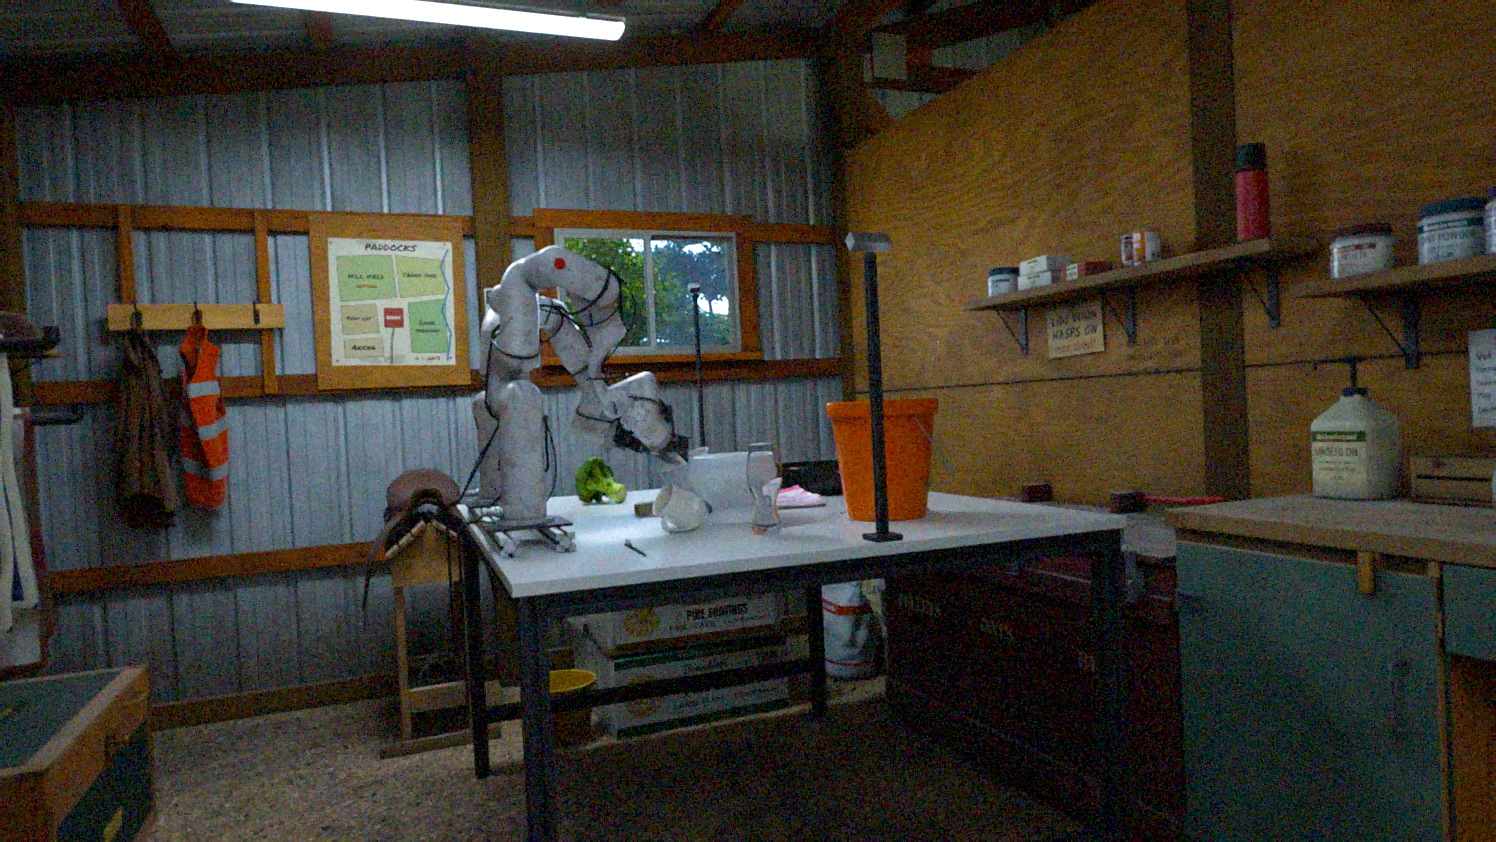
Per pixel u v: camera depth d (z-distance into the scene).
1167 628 2.157
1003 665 2.745
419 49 4.050
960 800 2.698
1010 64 3.426
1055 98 3.214
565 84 4.322
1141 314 2.905
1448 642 1.528
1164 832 2.173
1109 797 2.024
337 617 3.969
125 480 3.513
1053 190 3.248
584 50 4.315
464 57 4.106
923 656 3.156
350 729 3.605
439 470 4.121
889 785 2.830
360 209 3.999
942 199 3.877
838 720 3.431
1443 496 1.922
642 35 4.461
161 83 3.695
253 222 3.814
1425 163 2.102
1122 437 3.006
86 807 2.115
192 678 3.773
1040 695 2.594
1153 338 2.861
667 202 4.508
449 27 4.011
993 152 3.546
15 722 2.201
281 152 3.887
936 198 3.918
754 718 3.499
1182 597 2.034
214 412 3.640
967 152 3.699
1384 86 2.177
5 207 3.394
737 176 4.642
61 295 3.610
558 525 1.974
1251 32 2.494
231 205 3.821
